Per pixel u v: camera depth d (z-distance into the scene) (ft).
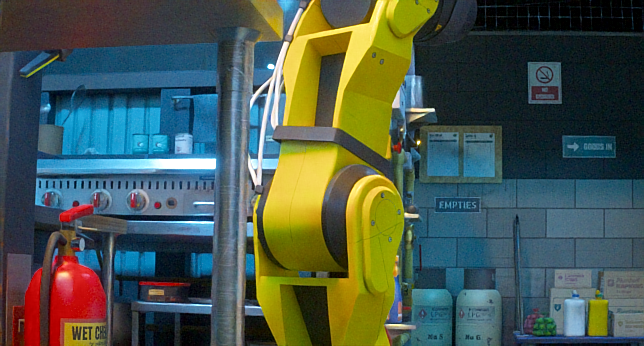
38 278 5.606
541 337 18.783
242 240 3.451
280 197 4.223
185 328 13.262
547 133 20.990
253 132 14.065
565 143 20.889
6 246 5.670
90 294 5.610
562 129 20.944
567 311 18.830
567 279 19.767
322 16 4.727
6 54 5.753
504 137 21.138
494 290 20.032
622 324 18.556
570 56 21.081
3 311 5.610
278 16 3.603
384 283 4.076
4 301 5.627
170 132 13.964
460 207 21.124
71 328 5.507
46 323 5.425
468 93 21.373
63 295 5.515
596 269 20.495
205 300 10.257
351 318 4.023
